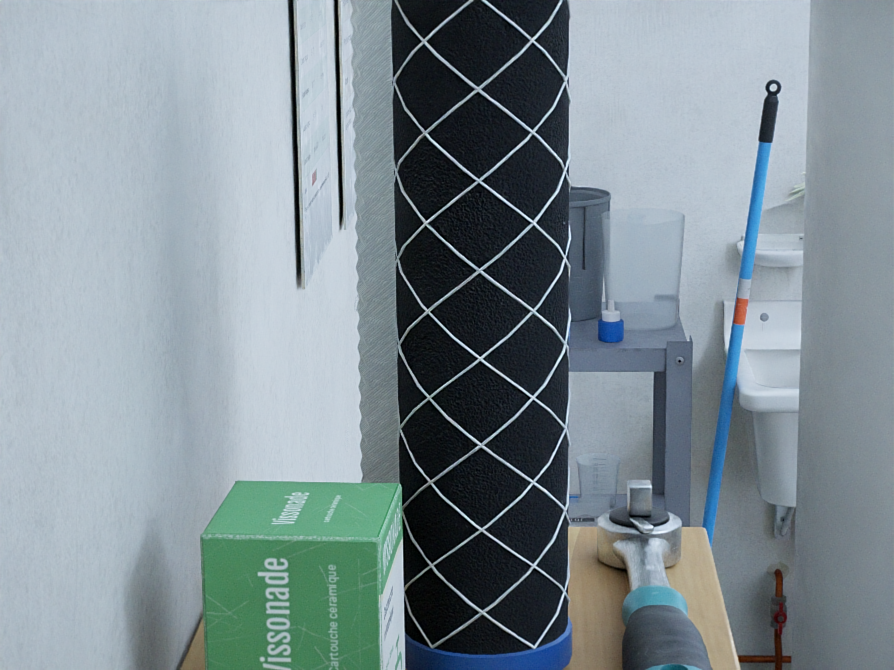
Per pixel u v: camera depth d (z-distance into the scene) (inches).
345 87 52.12
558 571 27.92
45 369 21.20
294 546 24.57
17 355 20.07
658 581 29.81
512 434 26.94
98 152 23.78
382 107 29.47
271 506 25.70
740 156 147.38
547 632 27.90
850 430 98.07
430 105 26.09
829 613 101.32
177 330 28.96
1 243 19.47
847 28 94.81
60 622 21.85
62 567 21.95
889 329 95.09
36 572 20.81
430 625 27.78
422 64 26.03
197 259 30.67
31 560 20.61
